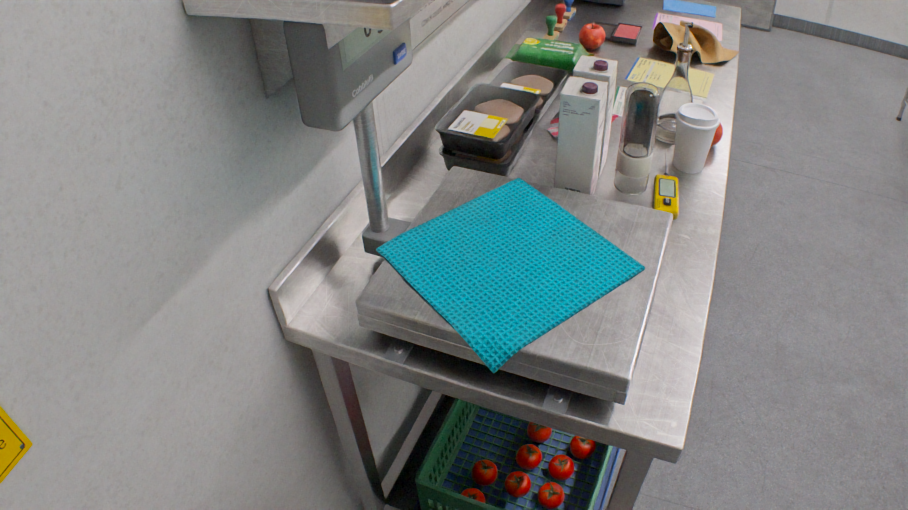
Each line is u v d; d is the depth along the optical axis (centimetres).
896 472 159.1
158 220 68.5
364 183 97.3
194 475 84.5
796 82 341.0
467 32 141.1
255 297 90.1
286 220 93.1
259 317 92.2
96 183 58.8
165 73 63.8
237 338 88.1
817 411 178.9
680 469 169.4
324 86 75.3
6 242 50.0
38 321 55.2
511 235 97.7
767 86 336.7
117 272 64.2
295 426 109.8
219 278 81.4
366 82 81.8
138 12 57.8
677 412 81.7
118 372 67.1
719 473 167.2
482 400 87.9
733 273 226.5
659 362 88.2
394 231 103.3
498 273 91.7
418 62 121.6
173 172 68.9
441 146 124.0
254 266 88.2
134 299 67.5
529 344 81.9
